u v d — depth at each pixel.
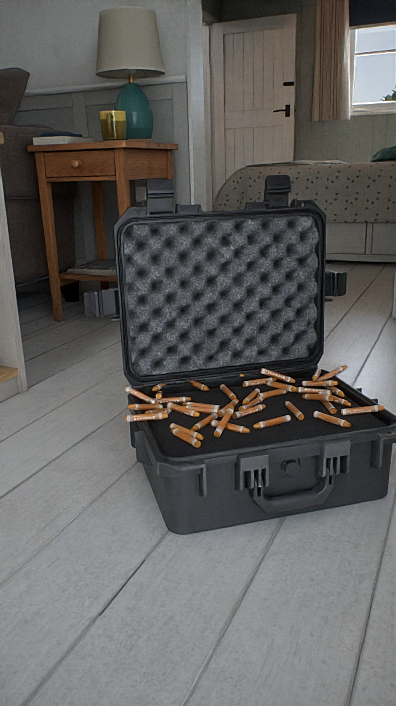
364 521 0.925
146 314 1.100
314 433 0.951
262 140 5.492
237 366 1.174
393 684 0.634
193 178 2.300
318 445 0.899
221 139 5.618
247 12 5.411
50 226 2.108
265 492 0.915
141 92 2.083
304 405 1.063
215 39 5.374
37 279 2.342
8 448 1.205
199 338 1.139
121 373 1.631
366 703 0.613
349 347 1.805
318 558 0.841
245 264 1.132
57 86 2.426
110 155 1.933
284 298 1.176
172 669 0.662
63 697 0.630
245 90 5.417
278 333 1.182
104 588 0.793
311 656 0.674
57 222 2.370
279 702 0.617
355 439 0.913
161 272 1.089
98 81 2.348
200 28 2.226
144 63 1.986
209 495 0.890
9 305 1.436
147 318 1.103
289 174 3.274
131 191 2.428
